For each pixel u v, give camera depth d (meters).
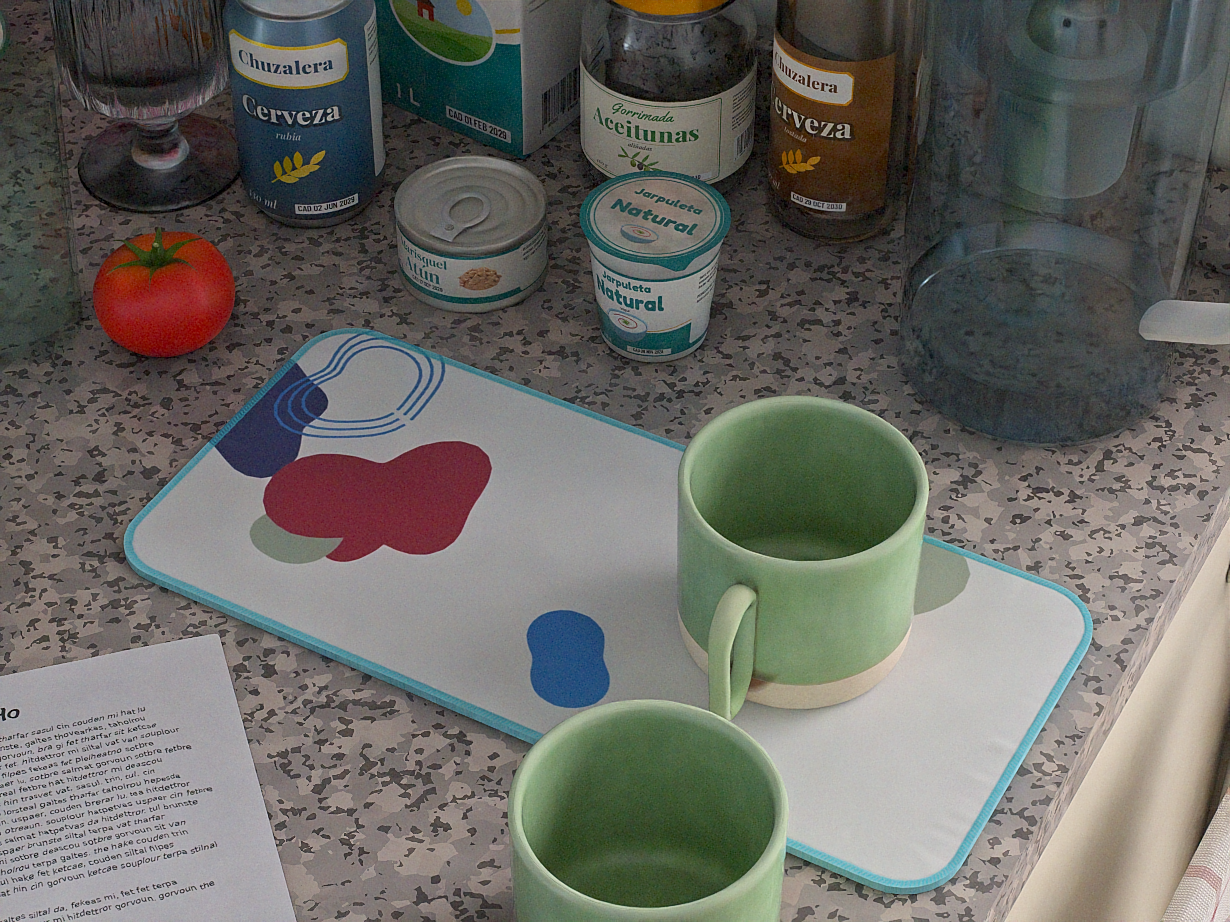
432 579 1.049
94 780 0.977
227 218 1.222
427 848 0.957
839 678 0.984
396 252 1.204
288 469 1.095
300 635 1.027
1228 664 1.302
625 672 1.014
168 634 1.033
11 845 0.955
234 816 0.967
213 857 0.953
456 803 0.972
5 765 0.982
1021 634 1.028
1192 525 1.077
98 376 1.143
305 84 1.155
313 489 1.086
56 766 0.982
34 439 1.114
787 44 1.149
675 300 1.121
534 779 0.886
